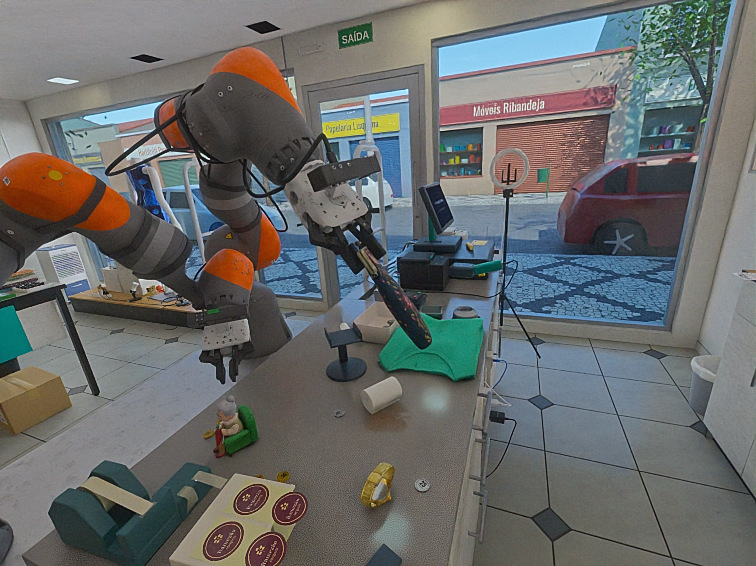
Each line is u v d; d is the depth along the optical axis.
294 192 0.517
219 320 0.759
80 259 4.577
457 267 1.272
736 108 2.065
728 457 1.548
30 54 2.904
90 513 0.484
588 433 1.850
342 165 0.466
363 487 0.535
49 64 3.166
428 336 0.492
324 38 2.797
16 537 0.619
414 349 0.959
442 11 2.446
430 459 0.631
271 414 0.779
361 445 0.674
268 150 0.499
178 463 0.662
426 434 0.690
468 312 1.126
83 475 0.742
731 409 1.547
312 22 2.673
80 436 0.859
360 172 0.491
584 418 1.956
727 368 1.593
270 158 0.502
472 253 1.615
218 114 0.482
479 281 1.535
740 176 2.146
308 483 0.600
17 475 0.754
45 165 0.605
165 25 2.545
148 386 1.050
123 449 0.807
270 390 0.866
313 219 0.497
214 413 0.796
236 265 0.911
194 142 0.543
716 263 2.338
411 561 0.471
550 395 2.163
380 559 0.469
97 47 2.858
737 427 1.500
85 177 0.648
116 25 2.490
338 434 0.706
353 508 0.550
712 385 1.832
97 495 0.505
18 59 2.995
